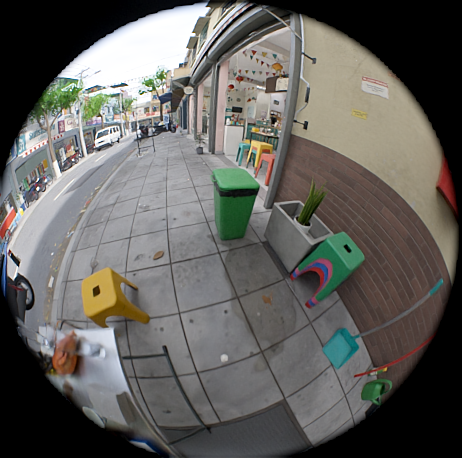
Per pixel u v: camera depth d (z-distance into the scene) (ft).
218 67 5.376
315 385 1.323
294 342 2.177
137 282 2.911
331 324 2.353
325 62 0.931
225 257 3.689
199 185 6.453
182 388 1.398
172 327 2.325
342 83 1.078
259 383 1.583
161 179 6.894
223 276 3.292
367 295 2.011
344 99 1.350
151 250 3.634
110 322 2.054
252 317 2.620
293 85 2.167
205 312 2.643
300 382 1.472
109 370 0.496
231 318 2.590
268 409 1.085
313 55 0.984
